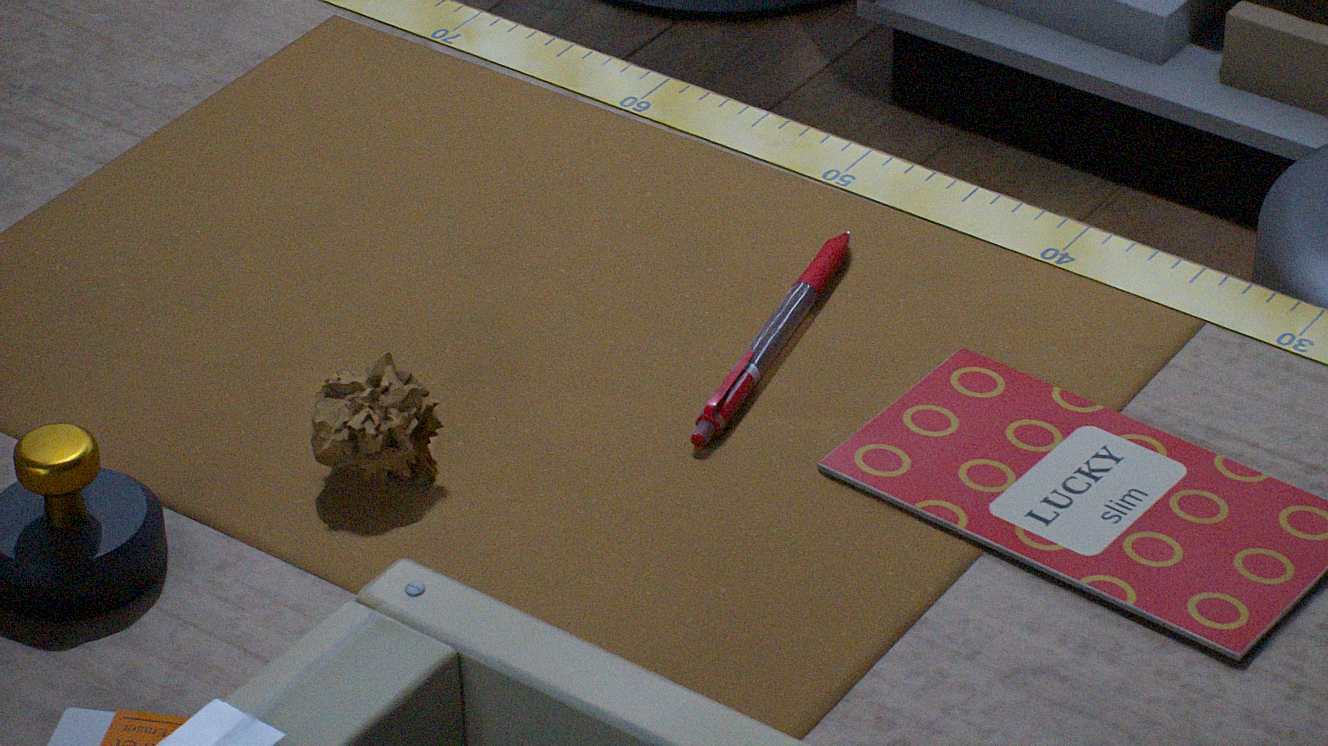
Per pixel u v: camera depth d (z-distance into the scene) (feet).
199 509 3.723
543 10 10.590
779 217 4.185
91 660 3.516
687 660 3.492
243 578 3.622
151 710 3.448
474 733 3.084
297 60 4.534
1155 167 9.586
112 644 3.536
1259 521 3.638
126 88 4.485
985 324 3.983
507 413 3.858
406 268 4.110
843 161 4.285
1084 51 9.540
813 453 3.782
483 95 4.447
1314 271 7.108
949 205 4.194
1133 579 3.562
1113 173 9.693
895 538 3.652
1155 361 3.913
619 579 3.605
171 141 4.369
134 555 3.564
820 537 3.656
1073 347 3.940
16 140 4.382
